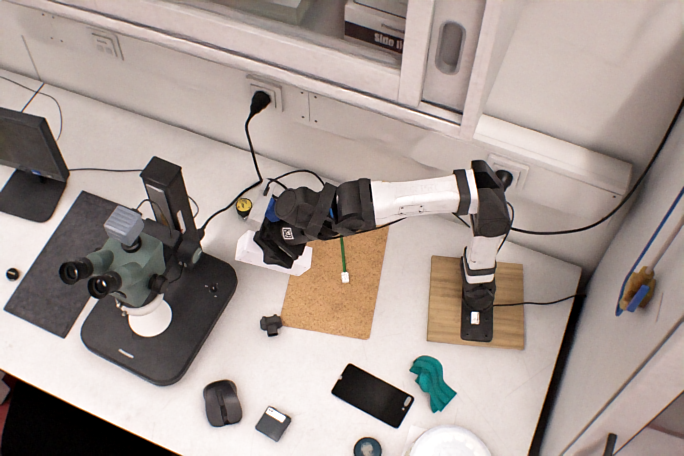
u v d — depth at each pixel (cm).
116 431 187.2
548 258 181.7
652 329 100.3
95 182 191.6
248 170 194.0
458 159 155.9
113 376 164.8
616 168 146.1
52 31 175.0
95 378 164.5
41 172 174.6
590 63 132.2
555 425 153.0
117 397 162.3
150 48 166.0
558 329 172.0
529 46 134.8
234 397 159.5
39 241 182.4
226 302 172.1
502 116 151.9
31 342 168.5
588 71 133.8
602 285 158.6
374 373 166.3
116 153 196.4
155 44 164.3
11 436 185.7
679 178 115.9
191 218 162.0
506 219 137.4
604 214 151.3
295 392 163.8
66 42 176.5
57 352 167.4
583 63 132.9
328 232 139.5
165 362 163.4
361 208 134.3
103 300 170.9
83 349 168.0
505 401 163.1
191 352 164.7
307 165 192.8
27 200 187.1
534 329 172.0
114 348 164.8
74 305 173.1
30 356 166.7
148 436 158.0
